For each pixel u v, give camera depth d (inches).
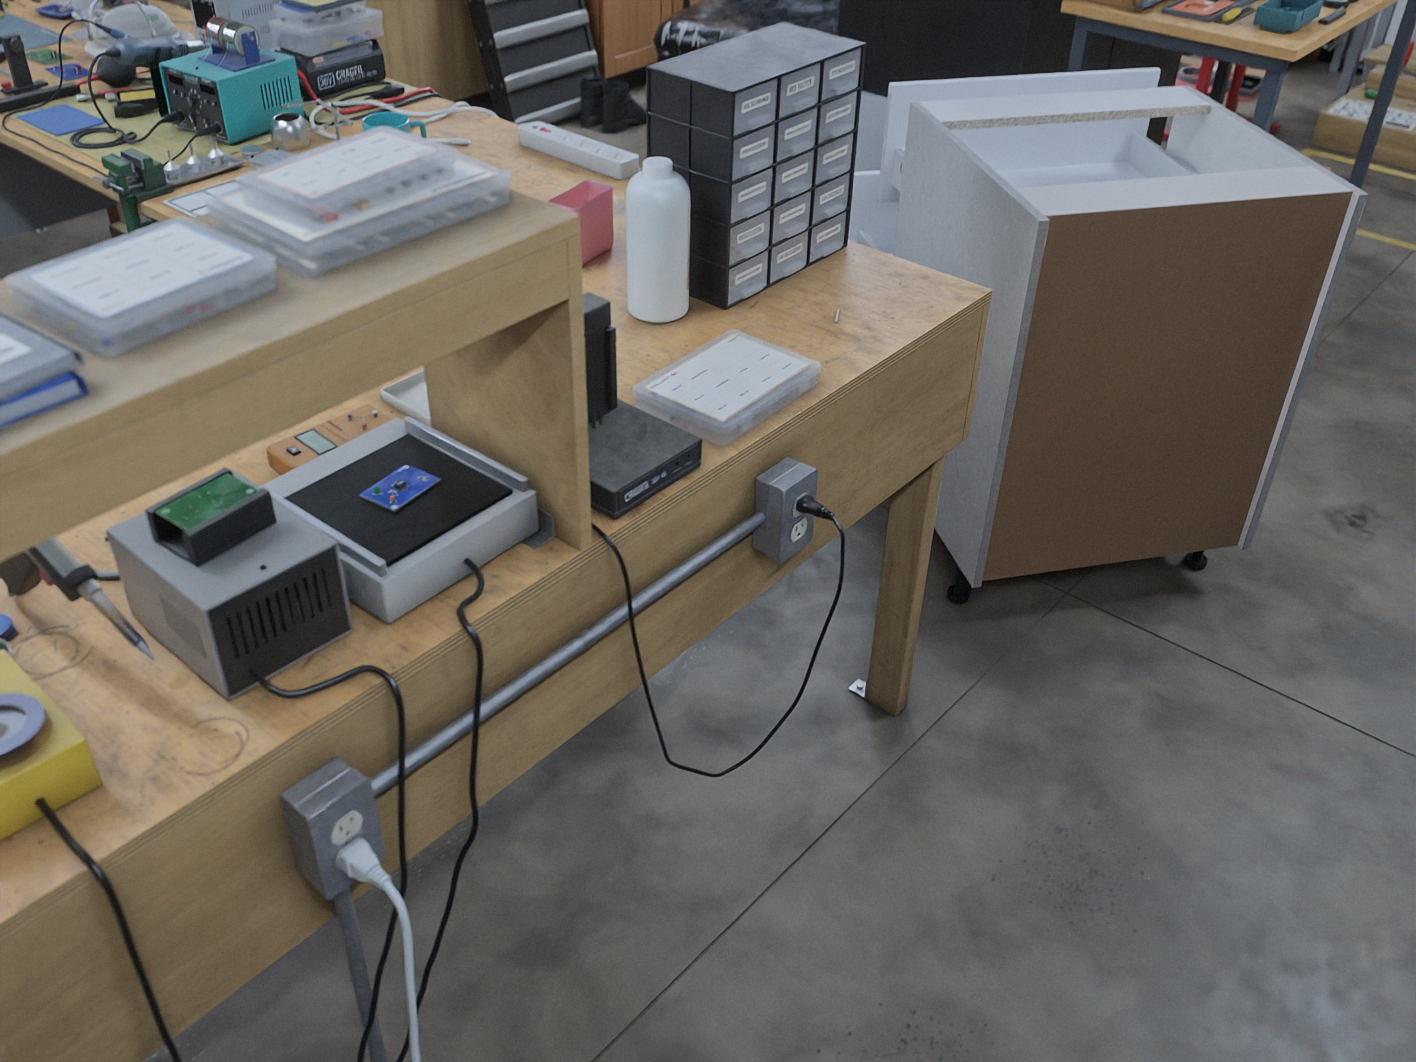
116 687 48.50
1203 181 89.39
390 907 81.59
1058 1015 76.43
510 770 58.25
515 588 53.66
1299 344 95.27
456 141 93.90
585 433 52.65
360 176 44.19
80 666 49.38
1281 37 120.70
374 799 48.64
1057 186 88.12
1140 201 86.30
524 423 54.20
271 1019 75.18
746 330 72.21
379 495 54.22
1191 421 97.18
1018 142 110.42
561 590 55.74
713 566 64.83
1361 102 195.81
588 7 196.34
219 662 46.69
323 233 42.86
